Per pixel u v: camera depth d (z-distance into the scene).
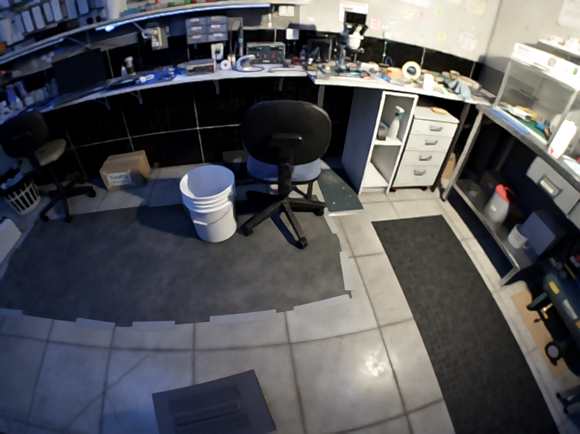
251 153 1.143
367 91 1.531
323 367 1.028
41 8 0.951
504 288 1.289
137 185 1.889
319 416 0.868
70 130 1.640
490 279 1.346
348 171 2.048
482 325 1.123
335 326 1.176
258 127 1.052
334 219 1.702
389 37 1.545
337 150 2.239
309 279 1.368
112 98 1.570
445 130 1.549
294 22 1.451
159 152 1.981
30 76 1.235
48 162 1.322
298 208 1.765
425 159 1.713
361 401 0.909
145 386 0.898
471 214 1.794
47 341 0.942
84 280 1.249
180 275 1.345
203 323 1.158
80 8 1.043
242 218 1.679
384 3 1.376
